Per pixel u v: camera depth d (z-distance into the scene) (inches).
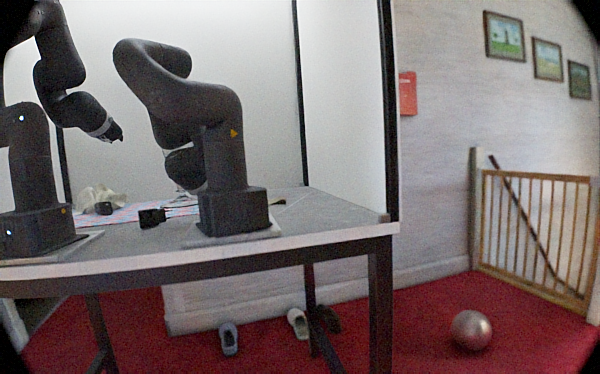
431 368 46.86
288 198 37.39
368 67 24.66
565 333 48.88
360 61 25.99
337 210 28.03
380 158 24.36
